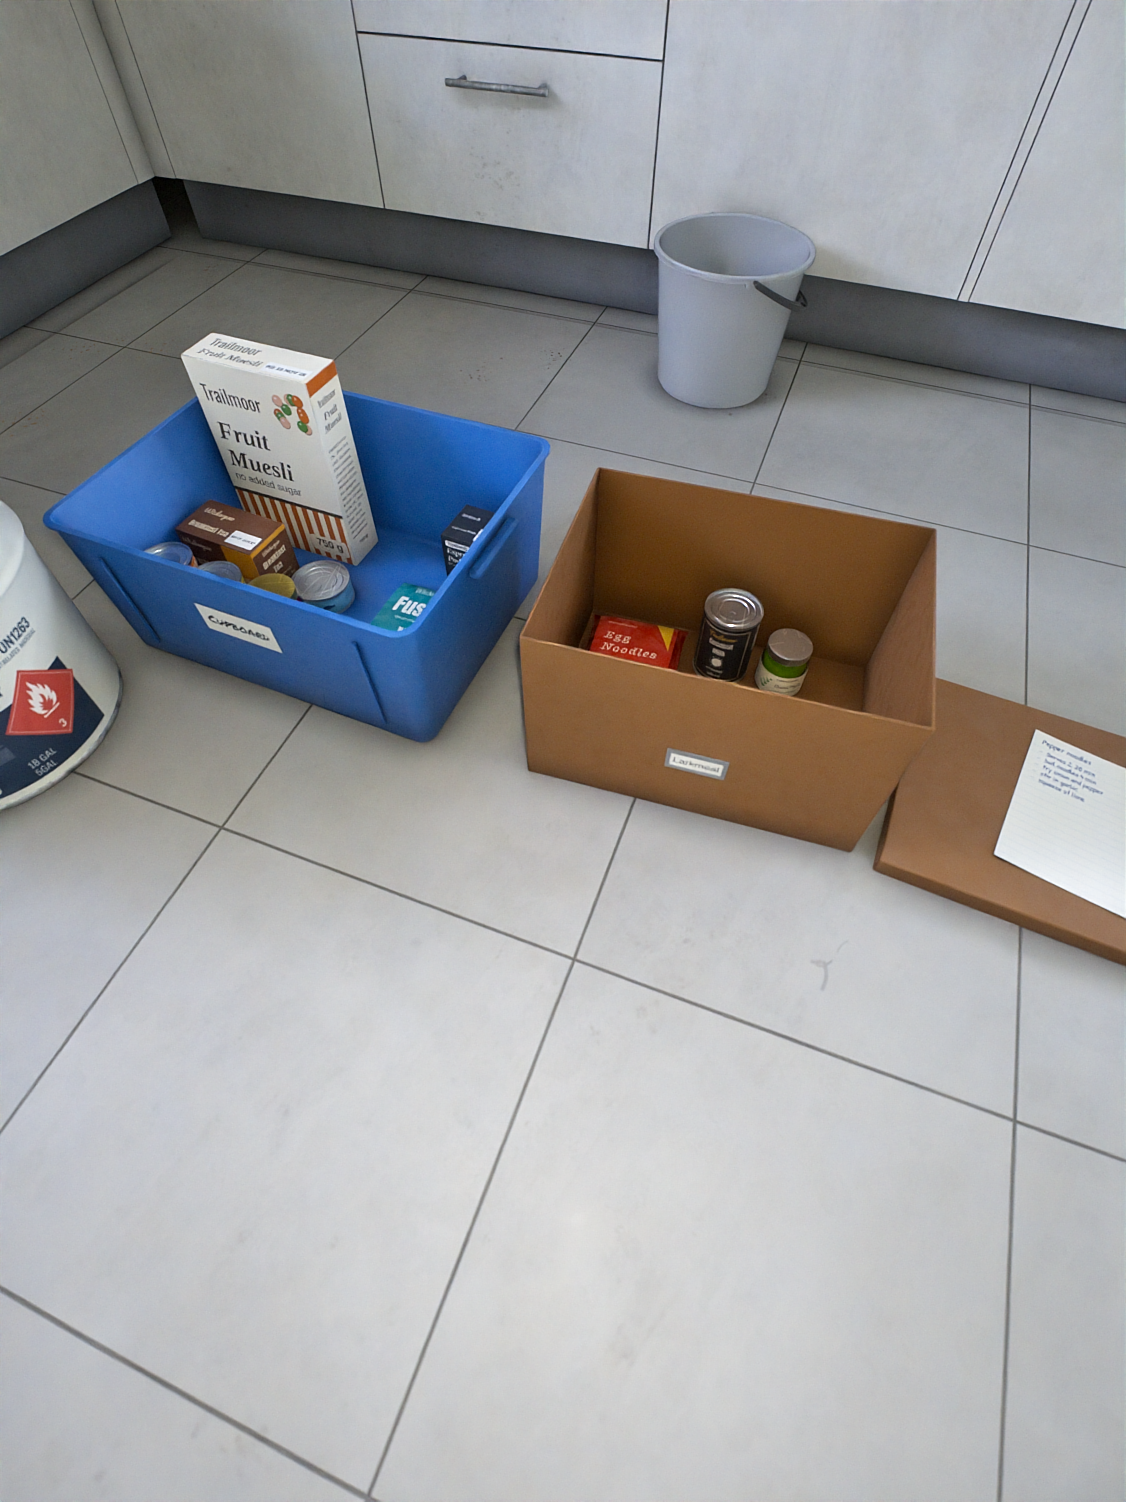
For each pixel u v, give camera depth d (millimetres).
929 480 1289
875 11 1110
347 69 1423
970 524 1219
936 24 1098
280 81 1481
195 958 793
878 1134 696
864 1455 565
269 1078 724
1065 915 796
